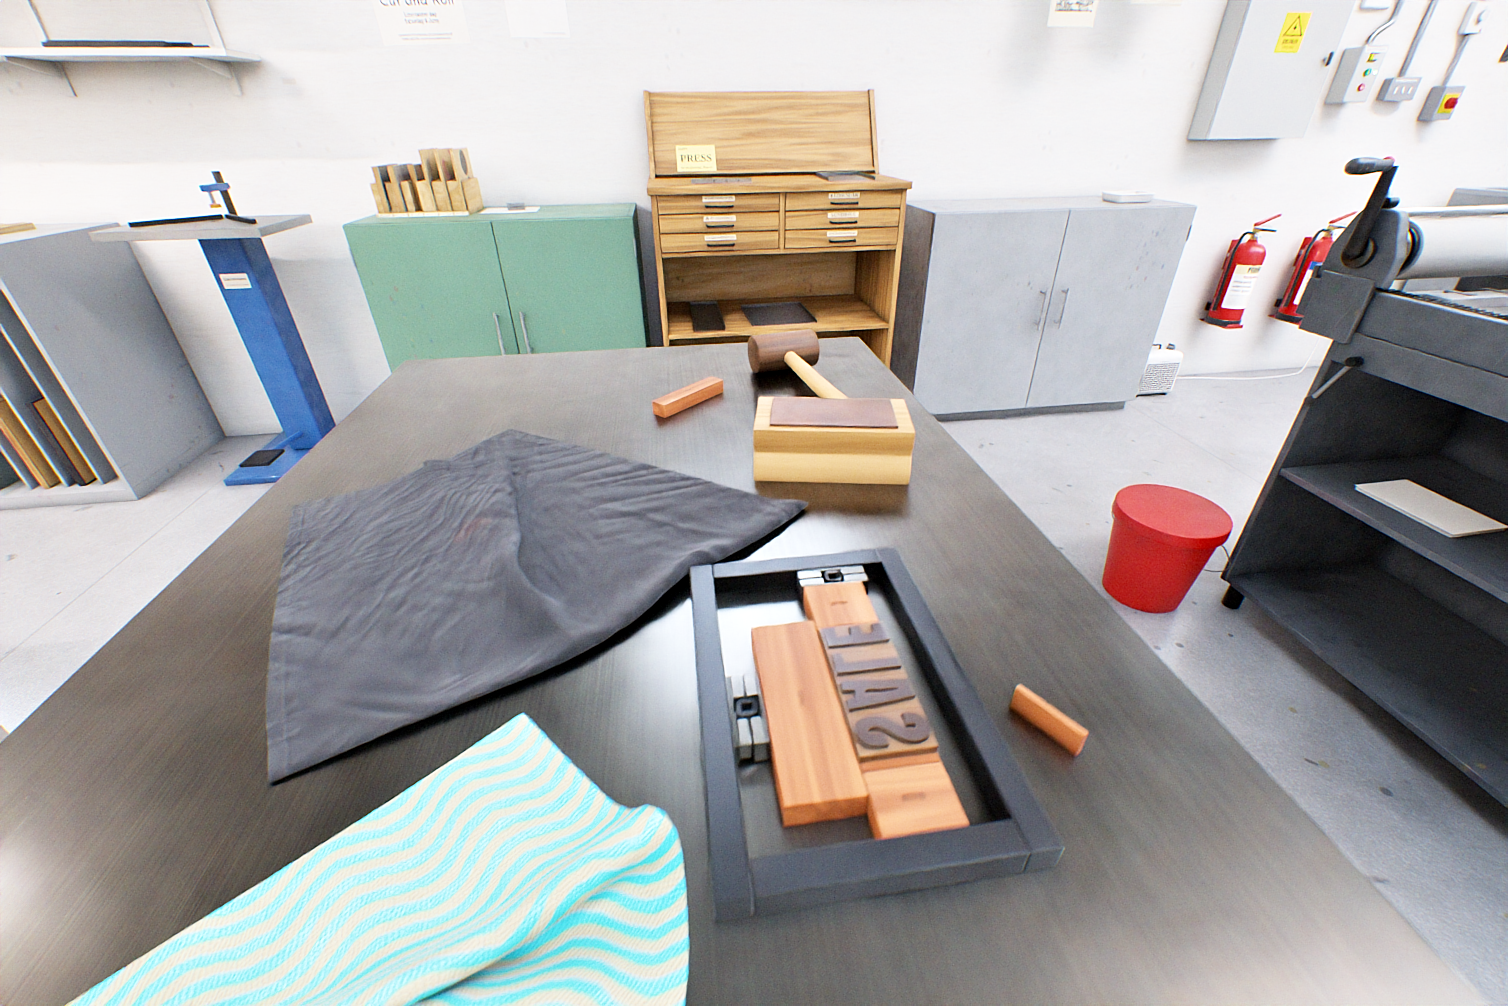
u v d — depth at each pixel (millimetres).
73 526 2183
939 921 271
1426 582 1667
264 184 2351
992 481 600
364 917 273
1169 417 2889
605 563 492
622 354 940
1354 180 2950
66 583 1909
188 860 296
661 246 2163
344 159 2347
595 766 338
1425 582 1669
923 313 2542
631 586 463
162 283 2469
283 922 272
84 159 2237
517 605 428
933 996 248
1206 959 258
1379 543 1765
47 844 304
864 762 320
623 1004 232
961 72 2490
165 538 2114
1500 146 2967
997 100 2560
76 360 2135
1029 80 2539
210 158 2288
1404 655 1485
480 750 346
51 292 2068
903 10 2358
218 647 418
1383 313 1312
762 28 2324
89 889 285
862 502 569
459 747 349
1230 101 2572
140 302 2411
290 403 2511
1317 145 2841
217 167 2304
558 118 2377
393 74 2239
